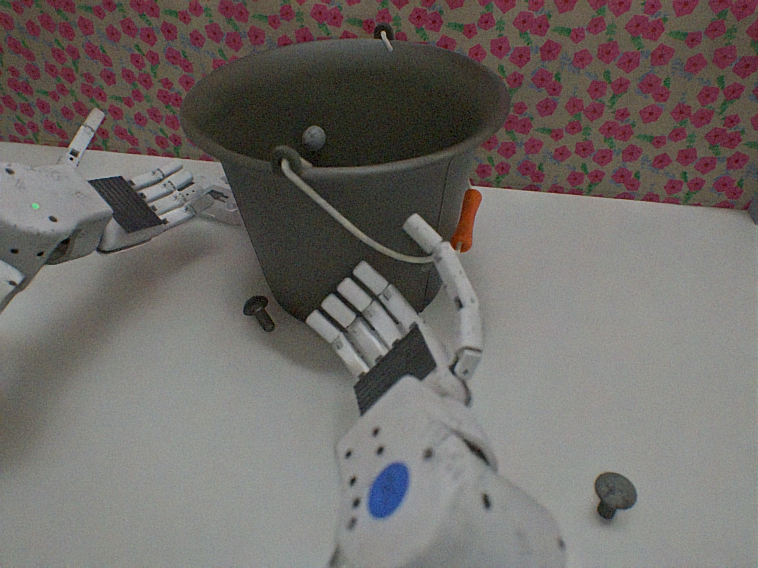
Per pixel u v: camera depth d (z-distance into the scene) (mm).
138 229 617
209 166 934
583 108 762
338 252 539
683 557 448
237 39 802
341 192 484
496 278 706
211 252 758
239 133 635
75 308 680
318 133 702
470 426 339
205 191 846
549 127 788
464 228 605
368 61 681
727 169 775
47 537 471
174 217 682
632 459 513
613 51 710
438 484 259
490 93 571
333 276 565
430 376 390
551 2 689
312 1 747
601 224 788
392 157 736
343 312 480
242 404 568
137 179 679
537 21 706
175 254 756
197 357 617
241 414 559
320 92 695
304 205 500
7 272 443
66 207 504
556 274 709
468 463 270
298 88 682
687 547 454
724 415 547
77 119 950
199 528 473
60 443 539
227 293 695
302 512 481
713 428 536
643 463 510
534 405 559
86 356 622
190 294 695
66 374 603
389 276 574
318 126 715
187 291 699
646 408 554
